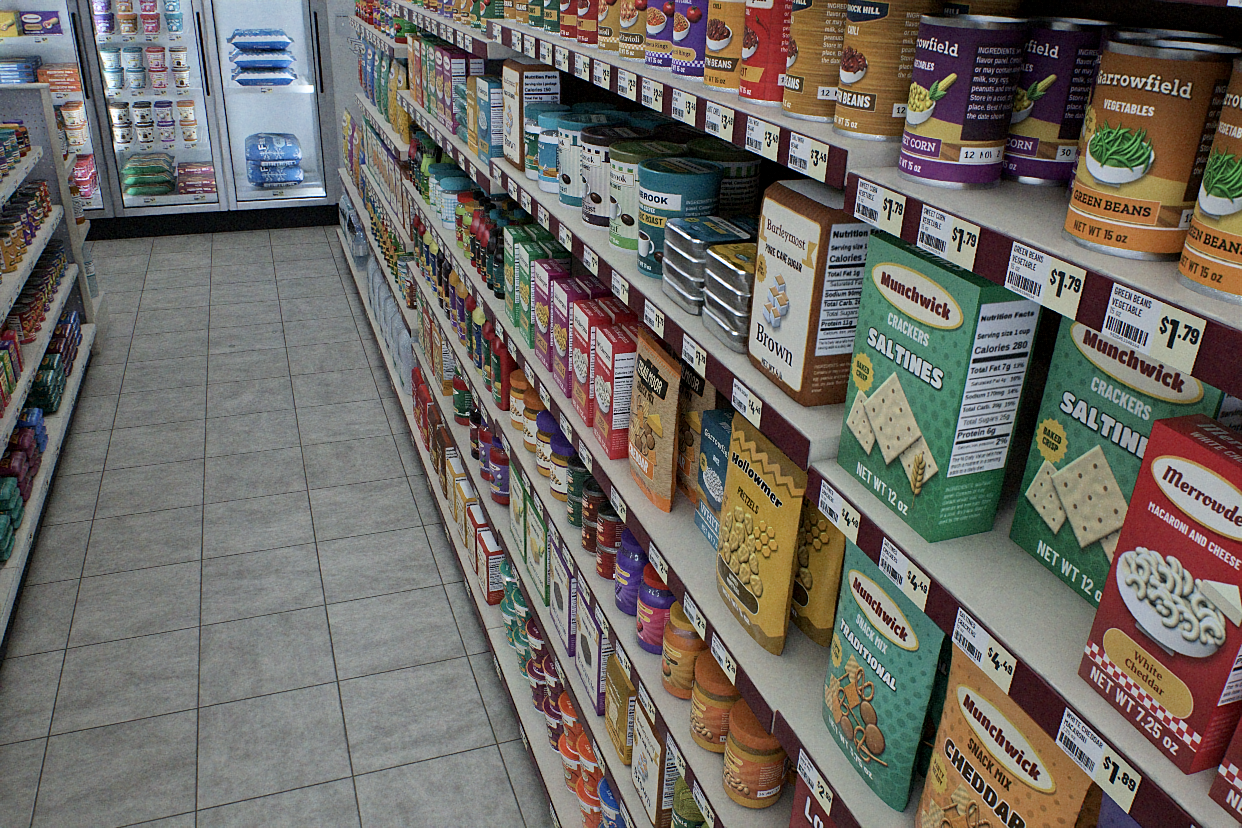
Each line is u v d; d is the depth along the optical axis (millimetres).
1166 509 539
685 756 1261
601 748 1646
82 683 2337
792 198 895
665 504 1330
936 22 669
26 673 2359
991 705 724
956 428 710
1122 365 636
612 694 1613
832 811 899
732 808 1185
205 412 3663
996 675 656
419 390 3145
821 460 868
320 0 5464
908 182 717
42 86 3641
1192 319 482
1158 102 522
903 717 832
